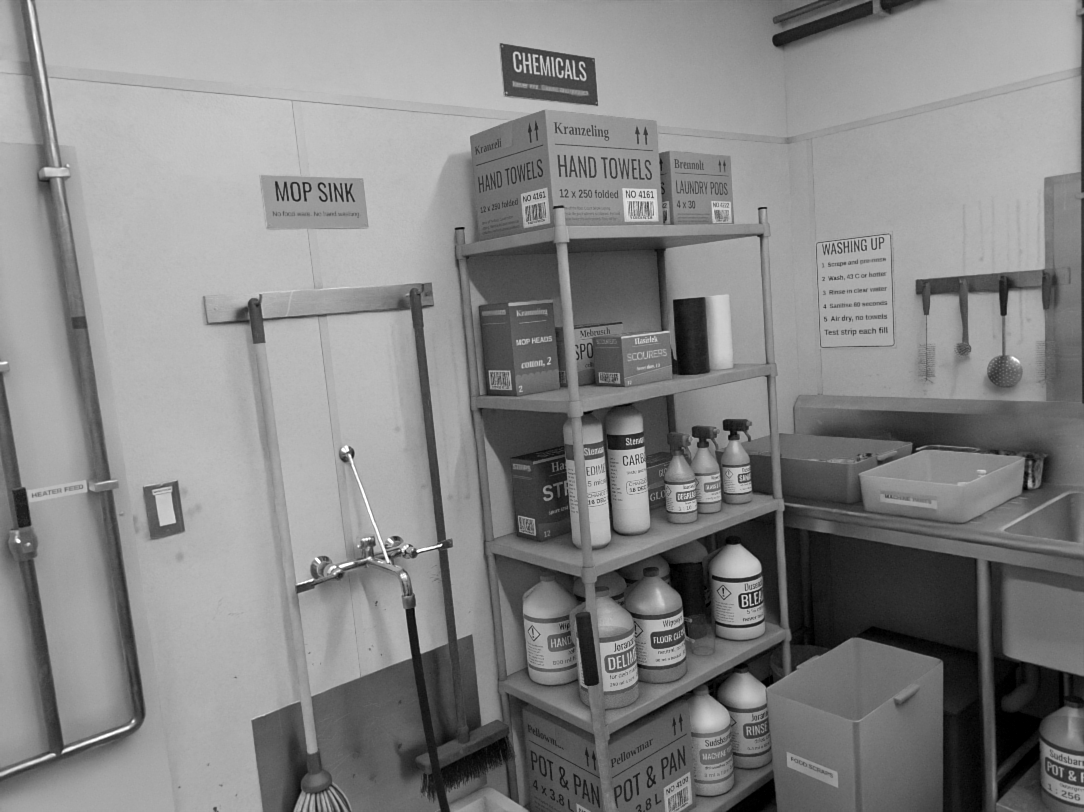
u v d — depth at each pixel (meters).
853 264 3.066
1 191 1.595
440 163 2.221
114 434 1.734
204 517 1.870
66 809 1.709
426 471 2.232
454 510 2.295
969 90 2.693
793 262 3.253
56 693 1.688
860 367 3.107
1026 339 2.672
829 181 3.093
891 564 3.130
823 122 3.078
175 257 1.809
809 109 3.112
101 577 1.730
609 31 2.588
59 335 1.664
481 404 2.261
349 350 2.076
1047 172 2.561
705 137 2.895
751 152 3.060
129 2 1.734
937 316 2.869
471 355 2.268
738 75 2.994
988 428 2.747
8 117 1.609
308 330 2.006
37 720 1.669
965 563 2.922
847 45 2.970
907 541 2.333
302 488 2.013
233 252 1.886
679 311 2.349
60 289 1.662
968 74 2.688
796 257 3.240
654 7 2.709
